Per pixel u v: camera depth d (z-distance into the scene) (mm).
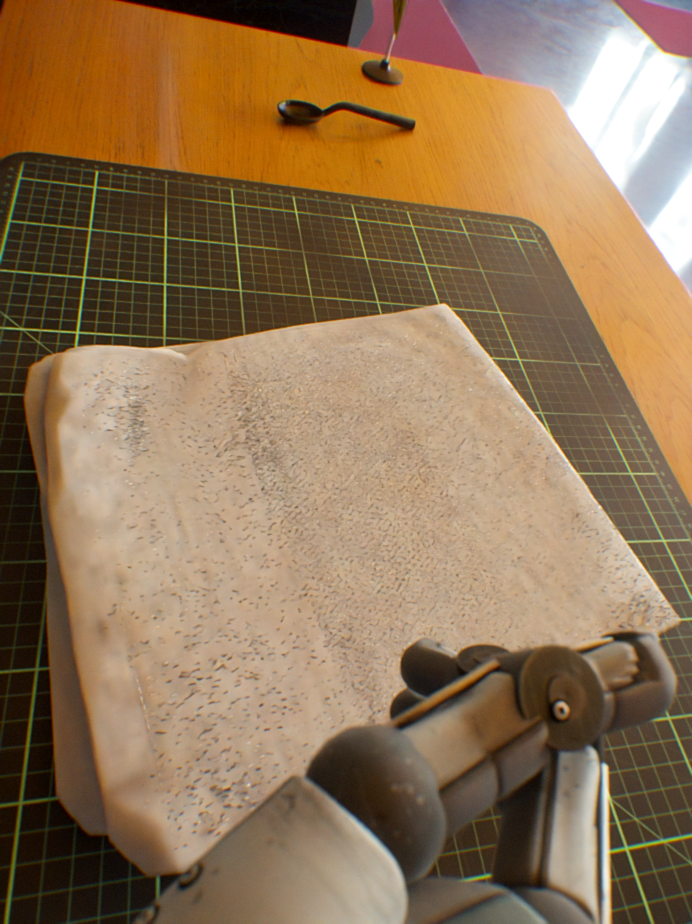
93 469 282
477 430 356
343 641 266
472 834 259
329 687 254
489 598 297
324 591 277
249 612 264
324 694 252
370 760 87
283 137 552
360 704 253
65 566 255
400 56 2977
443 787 88
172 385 321
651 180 2853
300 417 329
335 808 82
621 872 264
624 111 3274
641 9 4508
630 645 112
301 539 289
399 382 363
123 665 240
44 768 237
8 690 250
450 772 90
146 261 414
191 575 267
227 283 420
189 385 323
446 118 653
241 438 313
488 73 3132
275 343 355
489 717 97
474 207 561
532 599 302
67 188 438
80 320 370
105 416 299
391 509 311
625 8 4421
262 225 466
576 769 110
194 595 262
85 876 222
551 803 102
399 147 592
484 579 302
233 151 520
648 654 111
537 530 326
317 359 357
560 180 632
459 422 356
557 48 3600
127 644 245
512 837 97
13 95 492
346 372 357
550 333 474
